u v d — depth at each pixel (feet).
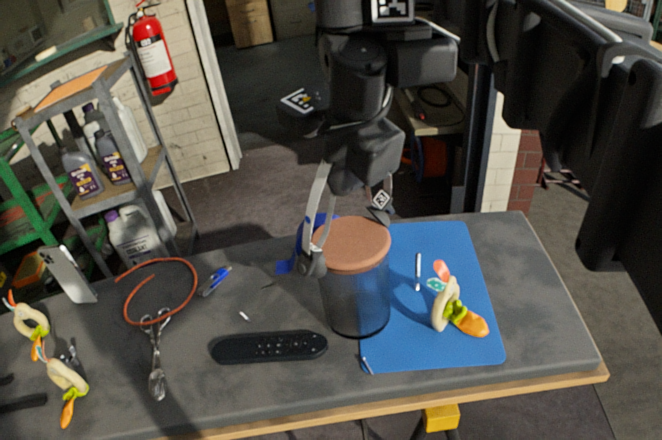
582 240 0.348
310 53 10.786
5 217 4.828
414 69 0.876
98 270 6.224
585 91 0.297
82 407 2.011
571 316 2.132
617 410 4.632
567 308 2.158
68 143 5.798
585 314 5.288
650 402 4.662
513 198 5.277
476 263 2.312
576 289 5.496
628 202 0.285
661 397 4.687
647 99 0.211
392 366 2.012
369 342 2.081
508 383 2.073
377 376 2.001
